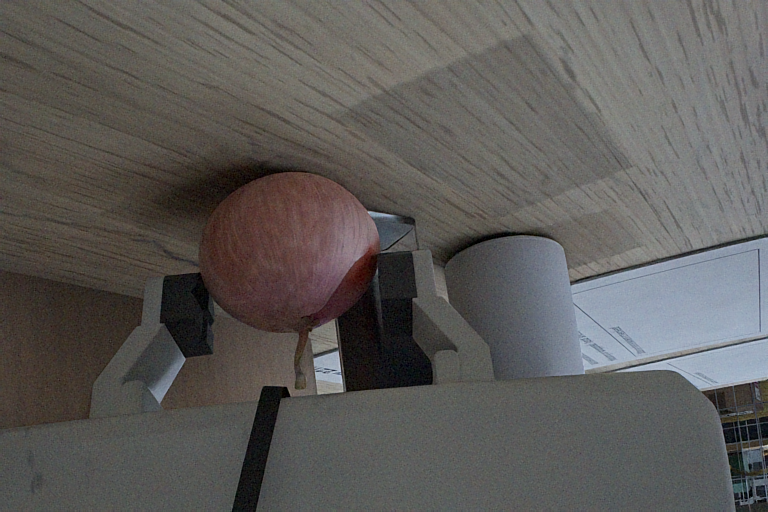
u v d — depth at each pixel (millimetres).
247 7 105
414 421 141
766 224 233
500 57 127
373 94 136
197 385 257
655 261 266
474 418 141
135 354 157
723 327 398
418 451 139
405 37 118
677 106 150
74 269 201
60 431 143
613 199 203
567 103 146
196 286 165
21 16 98
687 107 151
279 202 149
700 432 140
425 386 146
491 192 191
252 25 109
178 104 129
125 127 133
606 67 133
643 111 152
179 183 161
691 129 162
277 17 108
